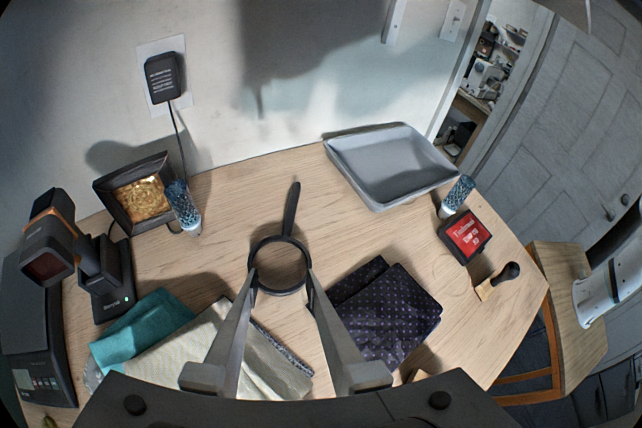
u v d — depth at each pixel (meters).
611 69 0.316
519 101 0.977
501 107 1.106
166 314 0.223
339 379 0.069
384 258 0.336
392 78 0.449
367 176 0.436
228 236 0.321
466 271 0.338
